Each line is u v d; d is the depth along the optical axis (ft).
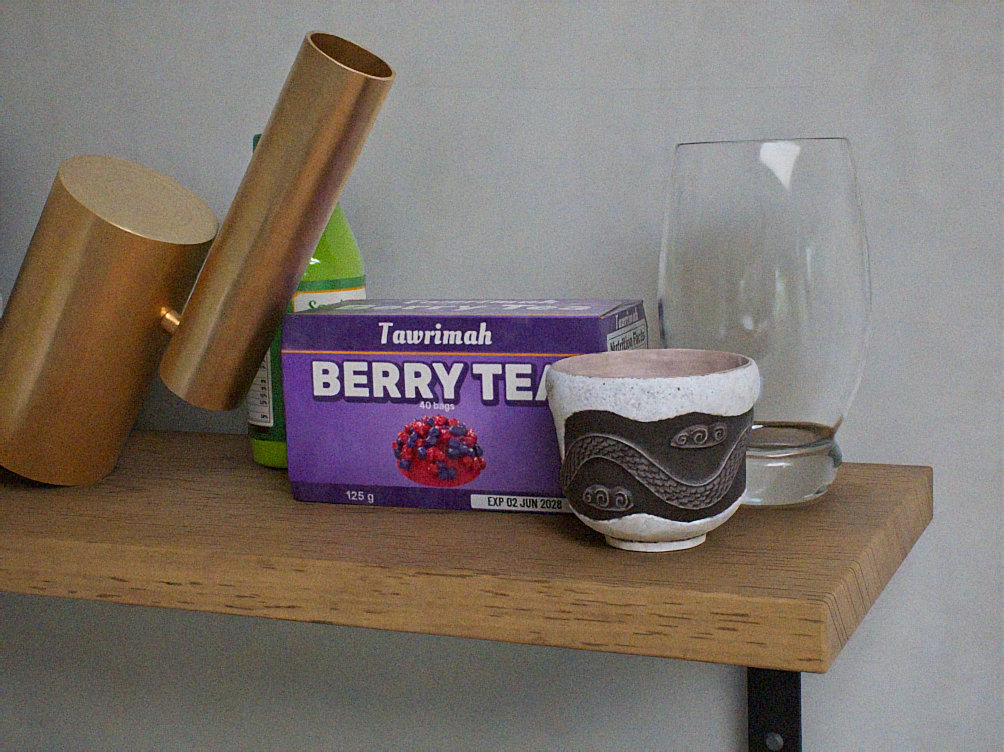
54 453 2.281
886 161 2.251
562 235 2.463
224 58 2.658
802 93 2.284
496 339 2.035
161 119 2.725
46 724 3.029
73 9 2.764
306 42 2.004
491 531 1.975
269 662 2.802
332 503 2.161
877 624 2.355
